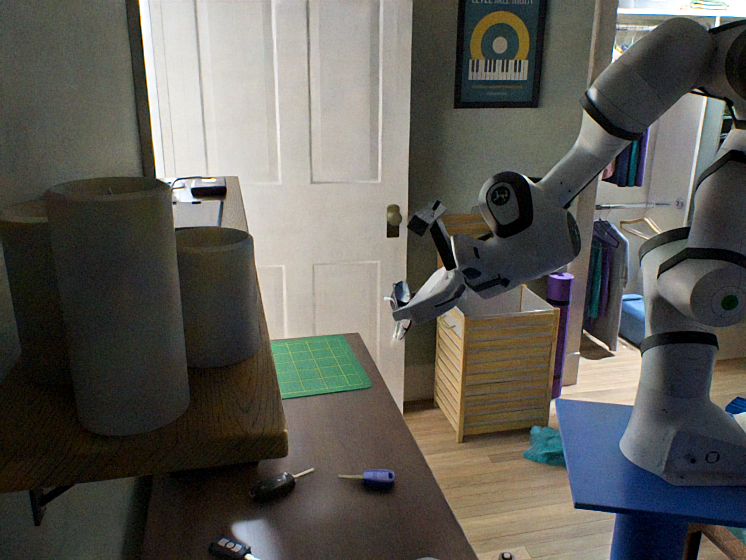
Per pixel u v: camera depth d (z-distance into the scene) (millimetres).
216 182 1233
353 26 2358
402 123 2494
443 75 2656
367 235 2609
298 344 1616
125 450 409
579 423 1233
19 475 397
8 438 420
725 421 1071
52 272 464
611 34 2752
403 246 2649
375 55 2405
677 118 3594
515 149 2828
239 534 966
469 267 989
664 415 1065
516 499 2388
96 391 414
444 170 2782
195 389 484
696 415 1054
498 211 1005
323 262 2614
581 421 1240
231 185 1295
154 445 414
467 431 2730
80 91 857
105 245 384
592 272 3517
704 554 2127
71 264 390
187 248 491
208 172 2438
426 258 2889
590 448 1153
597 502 1010
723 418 1074
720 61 910
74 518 688
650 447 1085
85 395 419
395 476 1105
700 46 909
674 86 926
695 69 922
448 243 1061
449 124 2725
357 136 2483
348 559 919
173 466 419
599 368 3427
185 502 1036
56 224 386
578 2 2694
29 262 460
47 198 386
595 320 3713
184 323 509
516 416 2765
